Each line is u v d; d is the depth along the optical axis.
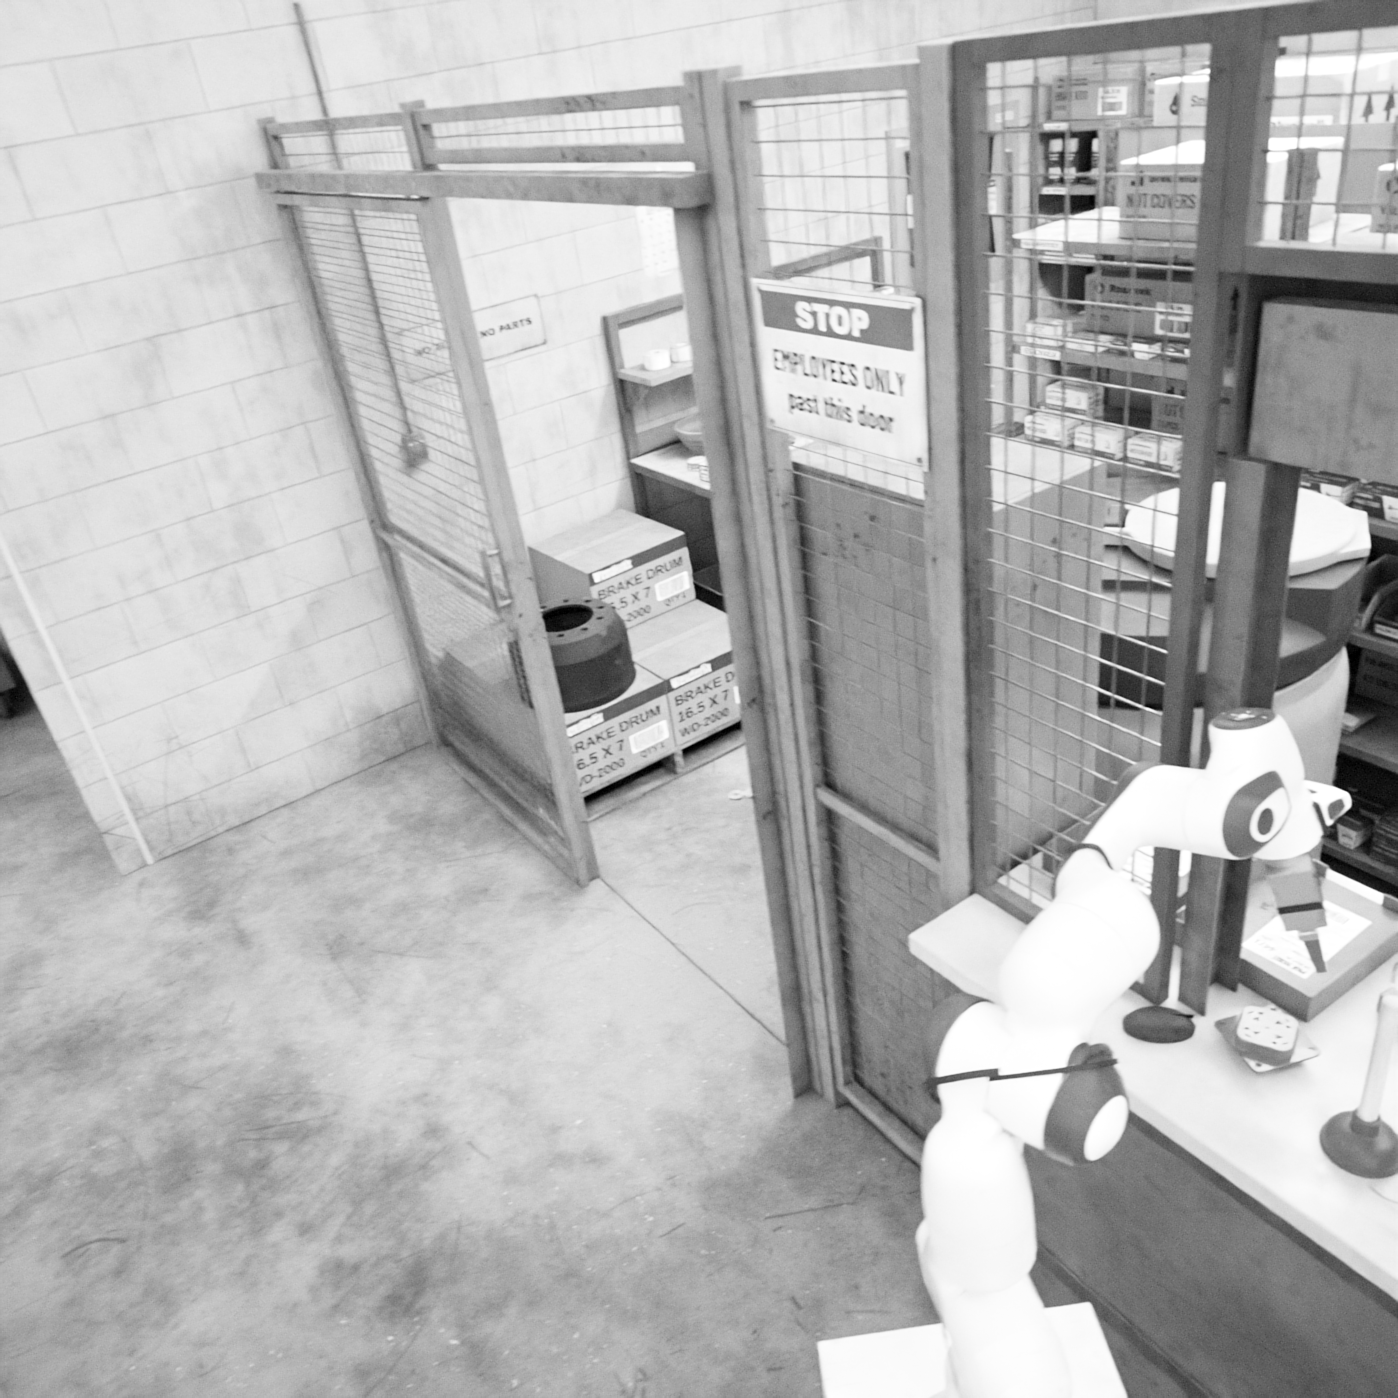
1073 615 2.059
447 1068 3.372
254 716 4.535
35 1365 2.754
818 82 1.691
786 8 4.736
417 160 2.890
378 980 3.742
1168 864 1.724
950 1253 1.214
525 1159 3.055
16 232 3.577
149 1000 3.823
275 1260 2.904
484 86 4.190
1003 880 2.181
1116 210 3.690
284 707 4.590
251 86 3.788
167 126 3.698
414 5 3.971
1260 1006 1.839
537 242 4.500
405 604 4.437
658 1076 3.230
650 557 4.643
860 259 5.380
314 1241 2.935
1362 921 1.955
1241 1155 1.622
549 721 3.623
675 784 4.453
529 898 3.988
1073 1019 1.152
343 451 4.367
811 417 2.000
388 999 3.659
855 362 1.852
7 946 4.192
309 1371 2.640
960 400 1.709
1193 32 1.225
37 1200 3.177
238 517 4.239
